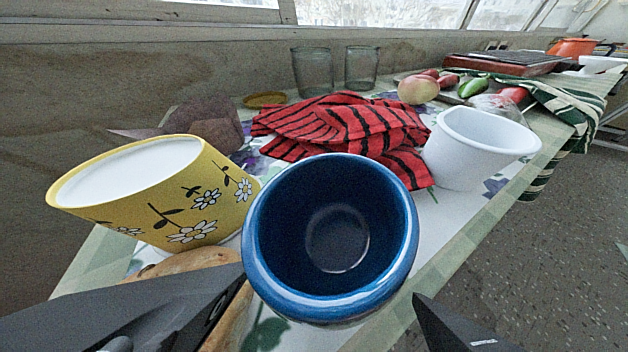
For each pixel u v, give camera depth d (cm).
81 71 24.3
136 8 24.1
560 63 55.4
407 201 7.1
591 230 79.2
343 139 16.4
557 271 65.4
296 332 8.7
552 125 28.7
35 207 32.1
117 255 11.4
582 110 30.7
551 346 49.7
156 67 28.0
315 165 9.9
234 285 5.8
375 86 45.2
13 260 36.2
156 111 31.9
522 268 65.9
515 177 18.3
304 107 27.7
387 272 5.0
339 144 18.4
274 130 21.9
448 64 60.6
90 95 26.3
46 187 30.9
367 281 9.2
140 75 27.7
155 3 24.7
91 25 22.7
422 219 14.0
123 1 23.2
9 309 43.3
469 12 67.8
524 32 96.7
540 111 33.6
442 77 42.3
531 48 118.6
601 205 90.9
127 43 24.8
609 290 60.9
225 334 7.5
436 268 11.2
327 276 10.0
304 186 11.5
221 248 10.5
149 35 25.9
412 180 15.4
